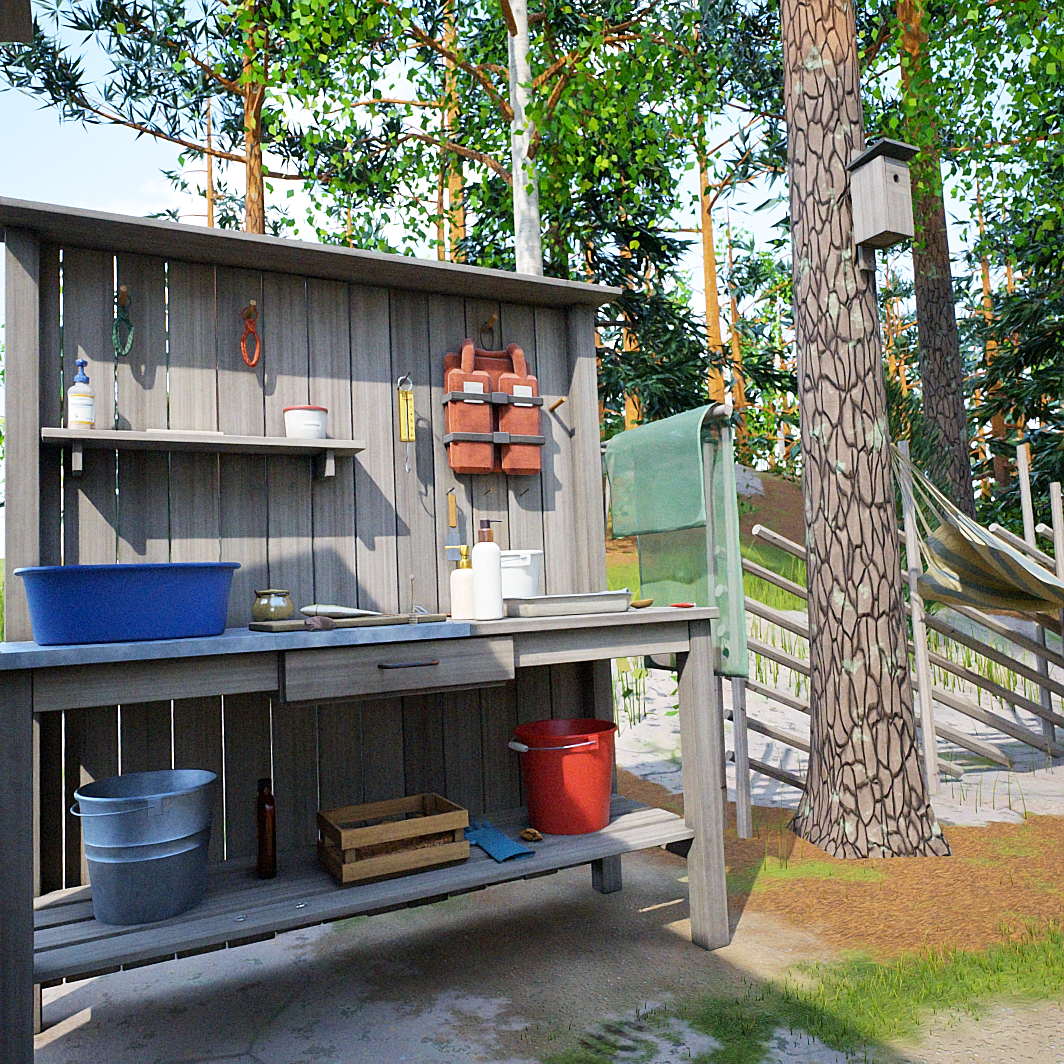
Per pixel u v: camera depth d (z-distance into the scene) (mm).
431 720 2423
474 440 2469
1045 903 2348
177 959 2231
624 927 2311
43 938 1656
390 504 2420
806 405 3079
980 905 2354
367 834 1893
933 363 7661
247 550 2228
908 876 2600
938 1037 1702
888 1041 1695
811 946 2142
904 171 2932
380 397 2433
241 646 1647
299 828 2230
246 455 2247
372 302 2446
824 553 2996
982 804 3349
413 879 1901
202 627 1741
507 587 2333
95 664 1562
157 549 2128
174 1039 1824
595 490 2663
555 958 2138
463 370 2486
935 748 3546
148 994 2039
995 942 2119
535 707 2580
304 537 2300
